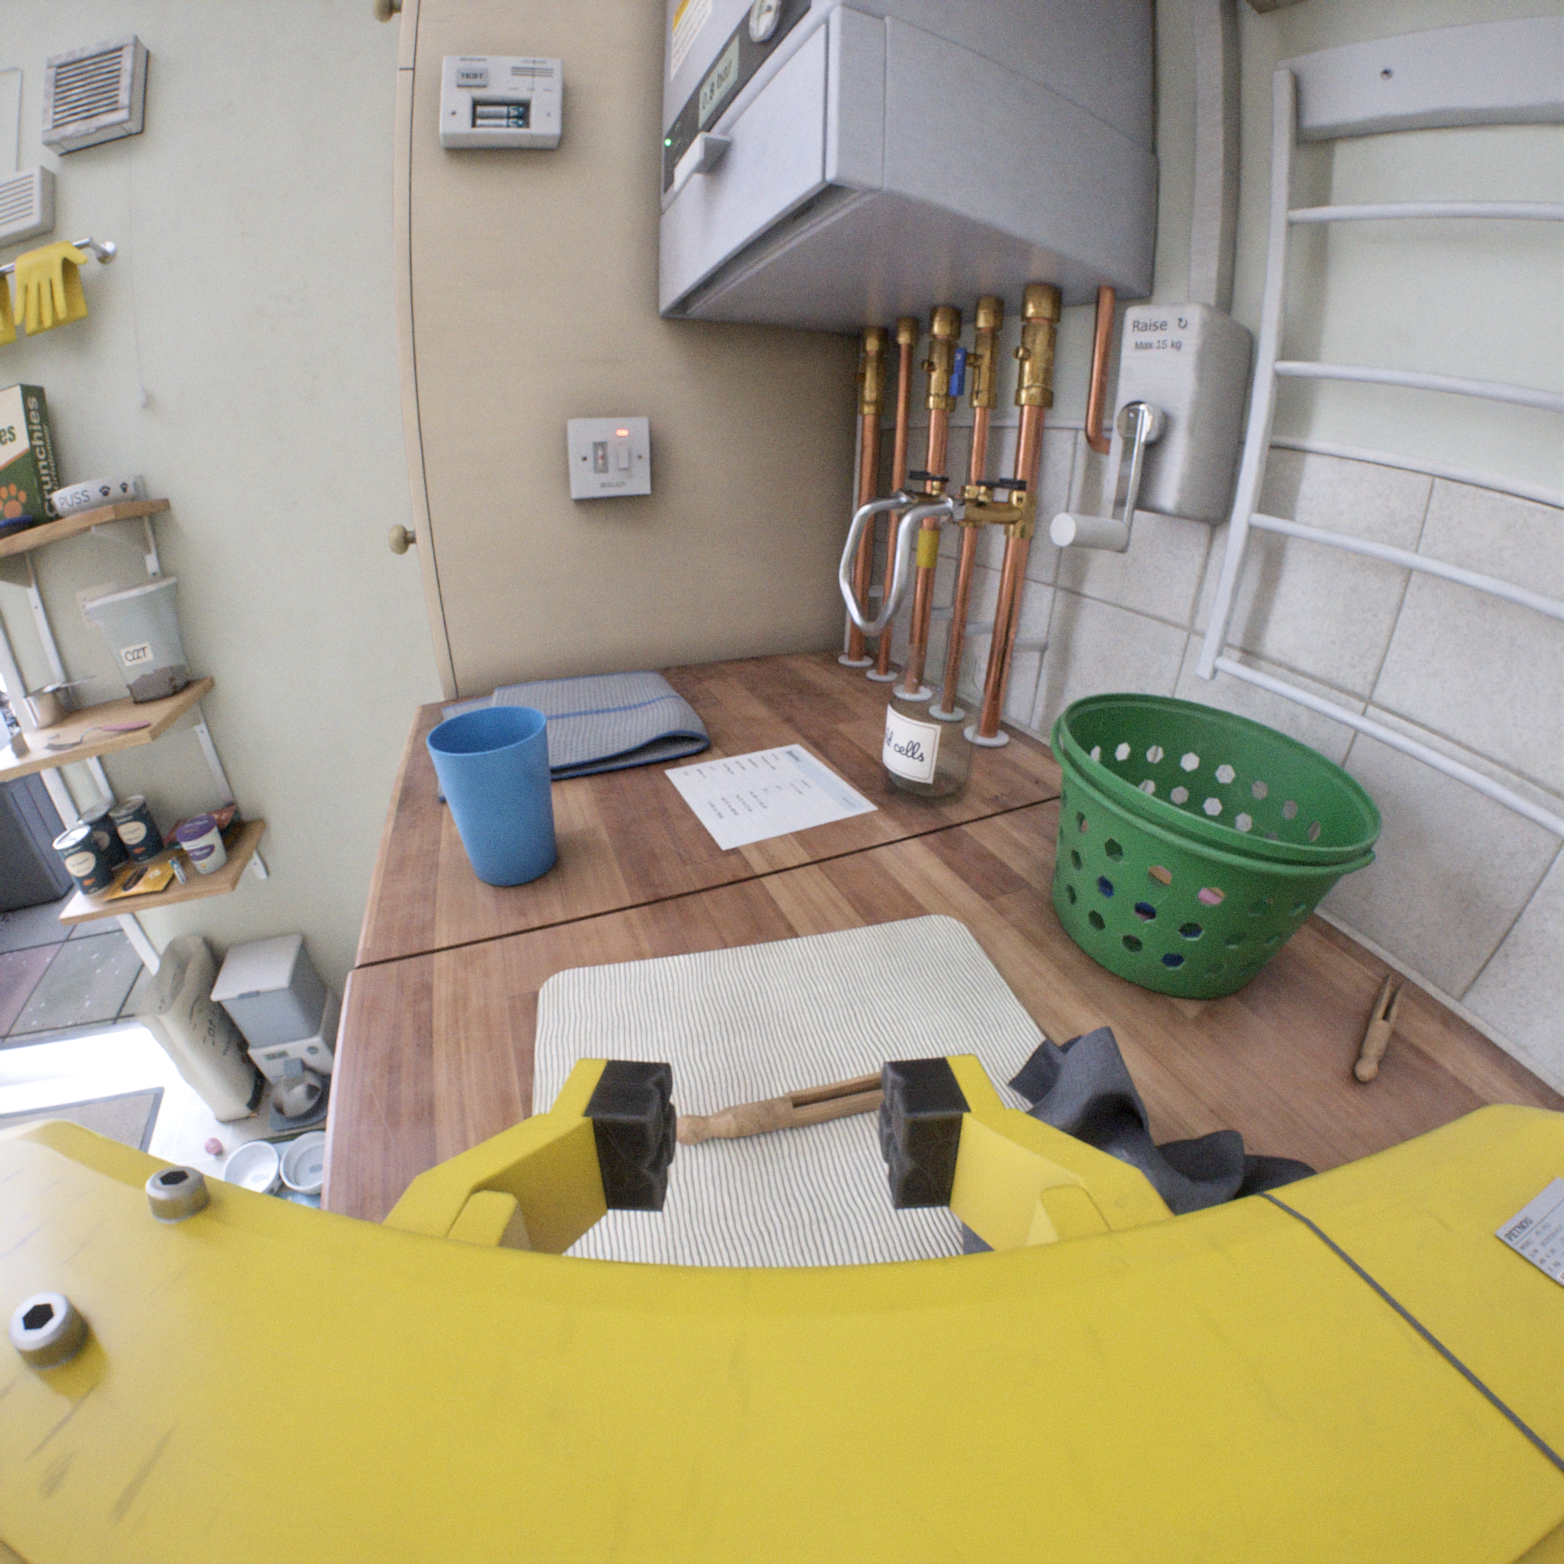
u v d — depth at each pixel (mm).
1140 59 244
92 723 664
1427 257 179
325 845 1086
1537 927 212
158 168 423
